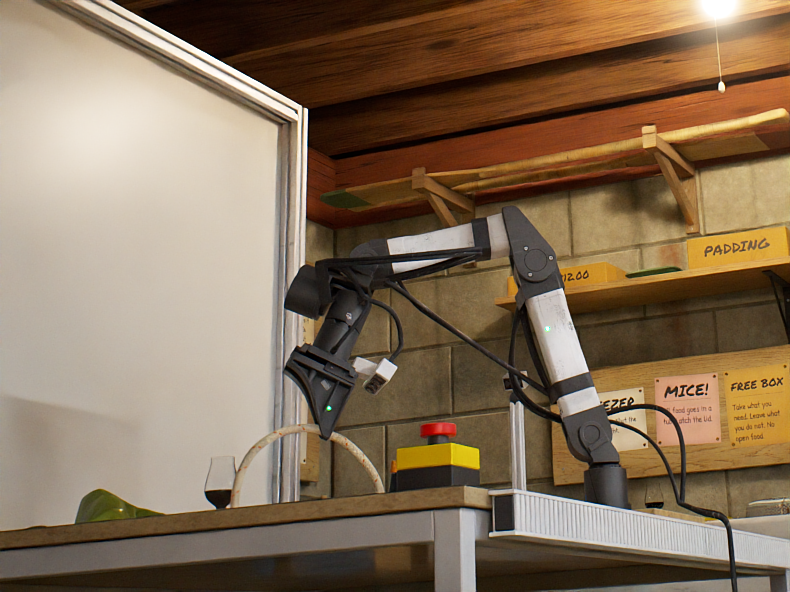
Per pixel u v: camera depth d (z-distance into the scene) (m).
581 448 2.173
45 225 2.538
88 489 2.516
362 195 4.422
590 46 4.015
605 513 1.753
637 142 4.137
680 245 4.246
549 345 2.236
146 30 2.849
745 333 4.089
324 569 2.332
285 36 3.908
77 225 2.613
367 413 4.455
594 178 4.421
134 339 2.698
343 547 1.539
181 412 2.784
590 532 1.701
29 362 2.443
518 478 2.809
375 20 3.812
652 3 3.979
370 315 4.562
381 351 4.505
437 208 4.341
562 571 2.727
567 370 2.224
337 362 2.183
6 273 2.432
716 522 3.339
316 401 2.173
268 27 3.940
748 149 4.198
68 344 2.536
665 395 4.082
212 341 2.914
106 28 2.768
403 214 4.635
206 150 3.015
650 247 4.283
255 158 3.176
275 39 3.917
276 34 3.922
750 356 4.028
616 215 4.356
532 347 2.289
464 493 1.499
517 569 2.605
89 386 2.565
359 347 4.539
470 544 1.510
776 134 4.083
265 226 3.163
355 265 2.216
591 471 2.171
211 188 3.006
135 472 2.634
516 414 2.853
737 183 4.243
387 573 2.517
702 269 3.931
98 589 2.434
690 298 4.182
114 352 2.641
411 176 4.322
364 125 4.697
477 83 4.587
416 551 2.072
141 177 2.804
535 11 4.114
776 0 3.841
